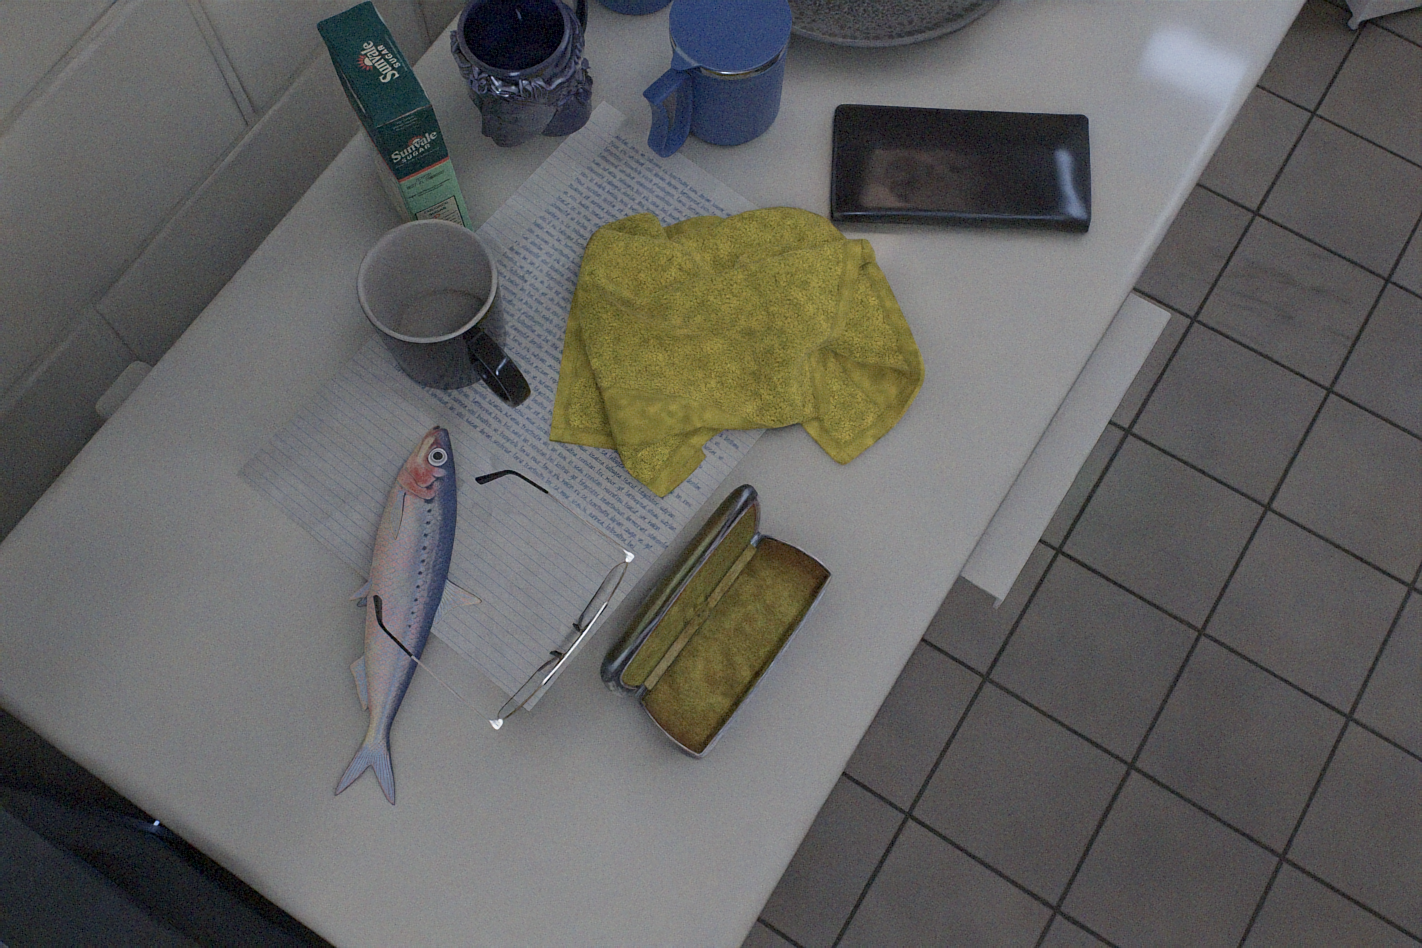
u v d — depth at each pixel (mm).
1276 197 2065
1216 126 1098
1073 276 1049
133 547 971
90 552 970
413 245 976
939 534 977
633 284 1008
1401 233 2045
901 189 1057
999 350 1027
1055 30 1128
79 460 995
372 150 983
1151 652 1823
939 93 1107
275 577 964
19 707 933
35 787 1356
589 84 1077
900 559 970
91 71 968
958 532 977
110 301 1119
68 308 1078
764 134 1093
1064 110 1101
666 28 1128
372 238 1058
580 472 991
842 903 1711
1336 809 1754
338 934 884
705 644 943
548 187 1075
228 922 1549
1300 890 1720
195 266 1193
